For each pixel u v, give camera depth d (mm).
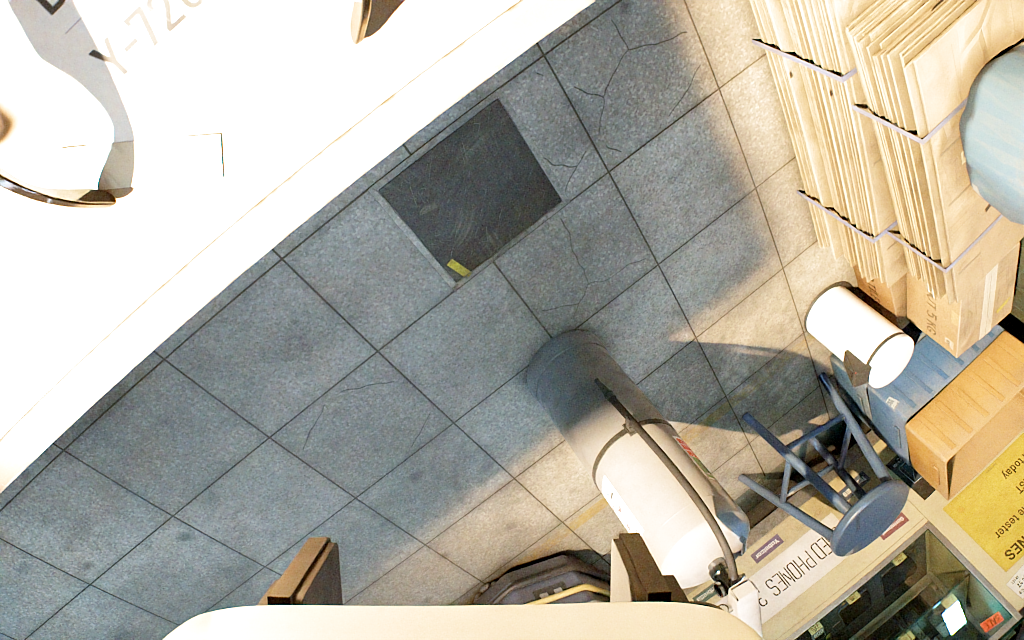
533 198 1449
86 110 235
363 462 1655
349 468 1647
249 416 1455
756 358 2059
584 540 2211
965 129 1154
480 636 106
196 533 1566
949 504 2178
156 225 270
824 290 2015
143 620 1648
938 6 1088
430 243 1409
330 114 276
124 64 232
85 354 285
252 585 1732
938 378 1987
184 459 1444
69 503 1378
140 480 1425
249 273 1285
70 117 233
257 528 1634
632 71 1379
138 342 293
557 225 1511
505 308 1577
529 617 112
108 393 1289
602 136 1435
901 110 1169
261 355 1389
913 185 1315
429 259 1429
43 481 1324
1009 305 1844
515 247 1499
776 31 1345
